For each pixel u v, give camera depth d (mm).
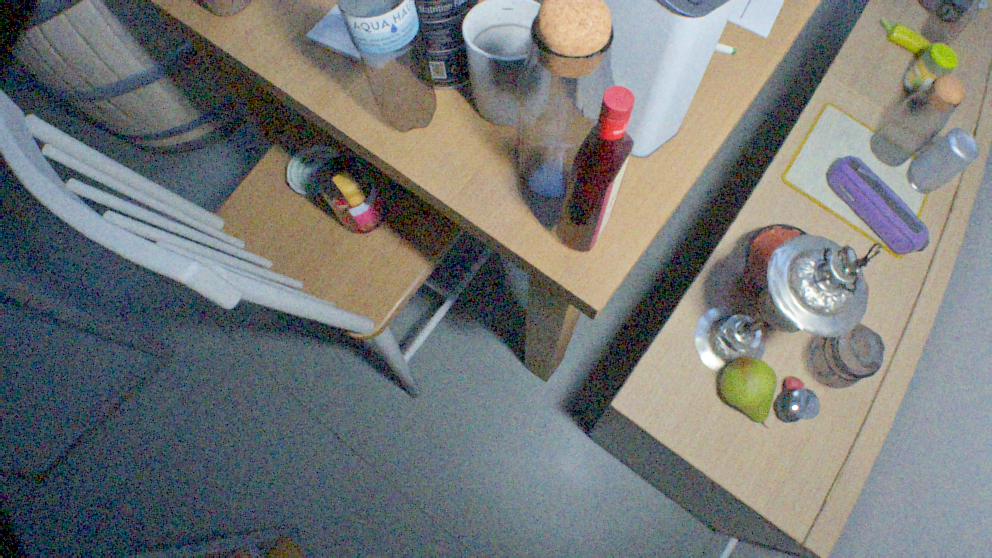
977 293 707
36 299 765
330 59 540
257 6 574
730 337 693
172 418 1125
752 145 1404
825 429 695
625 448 922
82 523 1030
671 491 981
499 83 446
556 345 814
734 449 686
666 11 343
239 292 386
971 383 603
